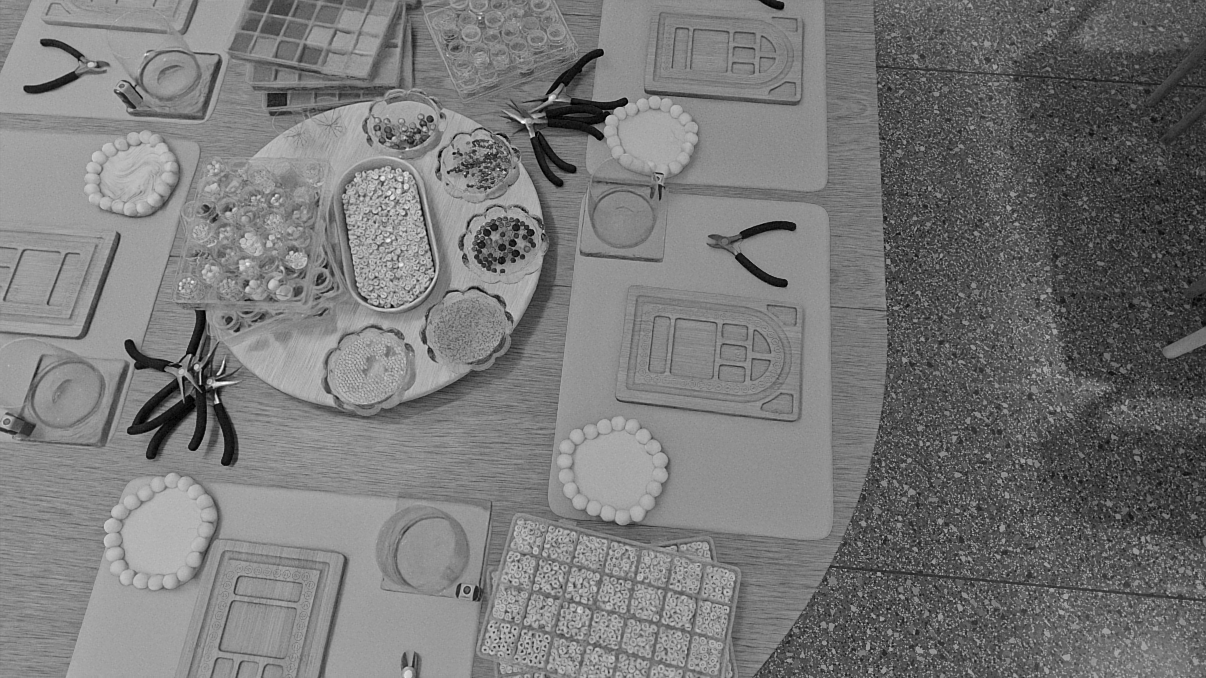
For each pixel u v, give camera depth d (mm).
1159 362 1671
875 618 1497
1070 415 1632
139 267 947
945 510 1567
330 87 1003
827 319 910
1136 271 1747
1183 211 1799
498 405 880
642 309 908
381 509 839
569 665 745
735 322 900
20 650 795
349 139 966
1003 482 1585
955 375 1667
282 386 854
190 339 892
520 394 884
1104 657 1467
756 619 796
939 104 1913
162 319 923
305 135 969
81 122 1025
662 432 865
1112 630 1483
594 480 840
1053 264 1756
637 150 988
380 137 955
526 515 836
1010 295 1731
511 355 901
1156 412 1632
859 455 854
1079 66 1948
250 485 851
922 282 1745
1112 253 1764
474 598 761
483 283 894
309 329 877
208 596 801
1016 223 1794
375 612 802
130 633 798
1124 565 1525
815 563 814
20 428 842
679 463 853
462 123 973
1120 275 1744
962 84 1933
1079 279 1742
